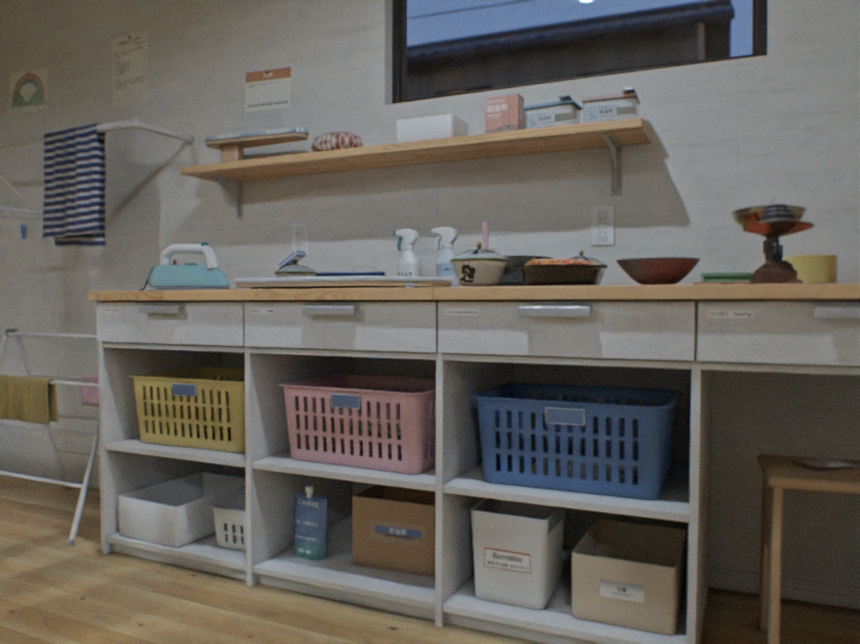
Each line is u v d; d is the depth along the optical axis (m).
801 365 1.381
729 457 1.958
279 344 1.898
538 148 2.102
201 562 2.095
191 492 2.520
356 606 1.852
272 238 2.608
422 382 2.178
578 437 1.636
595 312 1.536
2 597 1.882
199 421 2.132
